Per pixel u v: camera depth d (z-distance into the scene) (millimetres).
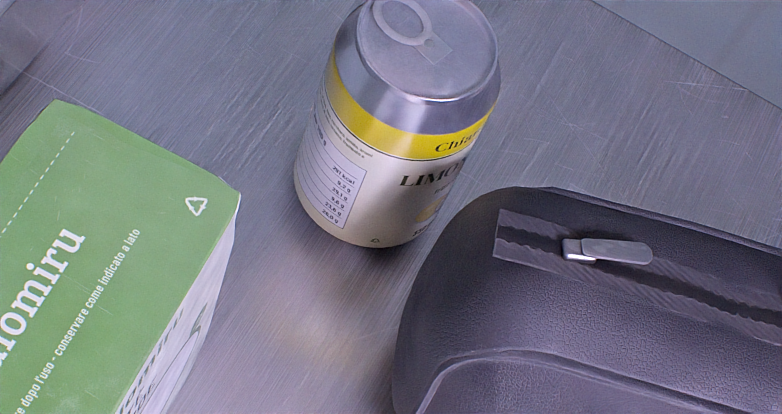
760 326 507
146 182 467
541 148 672
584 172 671
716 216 676
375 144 547
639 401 493
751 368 498
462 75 540
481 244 506
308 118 594
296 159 614
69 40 642
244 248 611
